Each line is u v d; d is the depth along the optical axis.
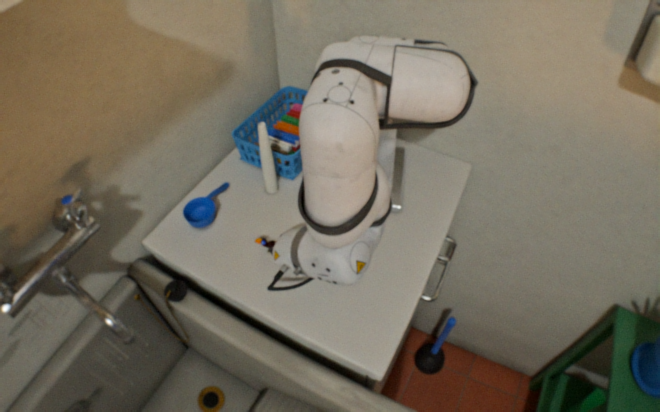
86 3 0.430
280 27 0.829
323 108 0.342
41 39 0.393
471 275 1.073
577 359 0.993
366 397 0.523
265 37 0.823
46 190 0.475
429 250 0.669
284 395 0.670
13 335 0.474
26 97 0.404
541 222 0.825
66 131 0.477
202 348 0.783
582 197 0.727
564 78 0.598
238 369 0.728
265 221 0.715
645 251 0.715
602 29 0.510
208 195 0.724
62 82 0.444
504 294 1.055
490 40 0.626
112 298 0.625
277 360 0.562
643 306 0.809
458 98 0.388
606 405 0.675
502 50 0.626
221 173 0.803
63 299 0.555
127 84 0.547
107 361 0.630
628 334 0.774
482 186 0.849
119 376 0.673
